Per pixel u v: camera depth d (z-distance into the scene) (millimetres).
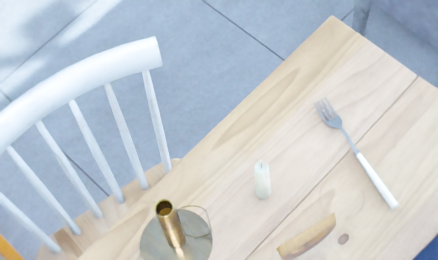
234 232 1092
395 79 1185
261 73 2097
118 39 2196
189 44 2164
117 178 1987
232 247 1081
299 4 2196
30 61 2190
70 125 2076
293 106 1179
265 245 1078
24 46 2218
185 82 2106
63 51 2195
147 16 2225
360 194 1101
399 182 1103
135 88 2112
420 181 1101
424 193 1091
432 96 1165
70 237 1435
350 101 1174
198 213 1111
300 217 1093
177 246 1082
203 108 2062
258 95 1194
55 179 2002
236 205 1111
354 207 1092
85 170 2007
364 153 1131
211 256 1078
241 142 1158
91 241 1427
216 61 2129
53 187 1992
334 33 1236
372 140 1139
